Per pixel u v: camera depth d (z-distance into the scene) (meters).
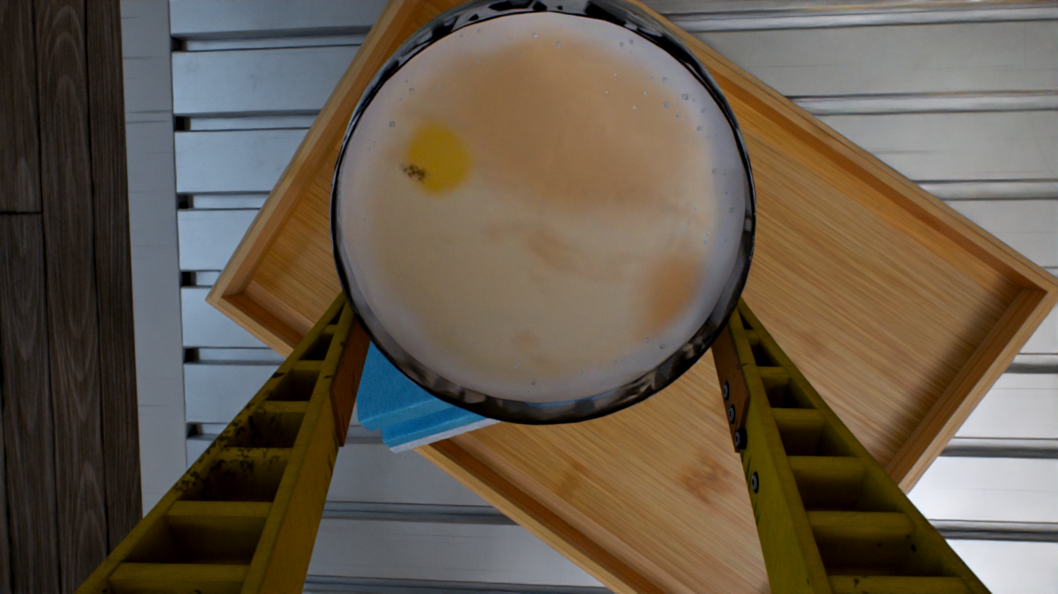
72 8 1.277
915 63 0.443
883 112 0.449
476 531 0.493
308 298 0.486
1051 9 0.444
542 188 0.172
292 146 0.488
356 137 0.168
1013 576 0.458
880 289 0.446
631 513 0.472
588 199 0.173
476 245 0.176
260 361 0.509
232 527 0.137
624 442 0.470
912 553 0.135
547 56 0.164
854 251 0.447
